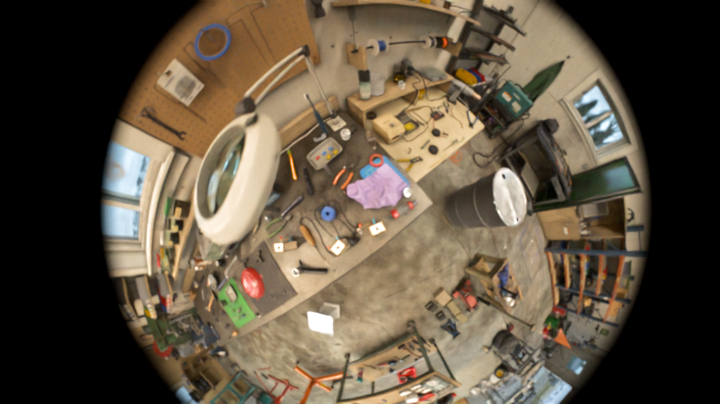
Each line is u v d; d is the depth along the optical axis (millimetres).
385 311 1265
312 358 1106
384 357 946
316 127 576
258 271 470
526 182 1277
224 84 137
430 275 1327
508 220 696
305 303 1262
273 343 1111
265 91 127
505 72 761
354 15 167
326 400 860
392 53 420
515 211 706
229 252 433
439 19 225
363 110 558
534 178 1294
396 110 752
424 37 312
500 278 833
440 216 1418
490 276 894
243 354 956
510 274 837
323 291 1294
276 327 1175
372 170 538
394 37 322
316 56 272
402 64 509
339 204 518
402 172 540
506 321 1160
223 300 406
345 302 1279
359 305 1275
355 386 1004
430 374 460
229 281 448
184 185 212
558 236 1015
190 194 252
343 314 1254
